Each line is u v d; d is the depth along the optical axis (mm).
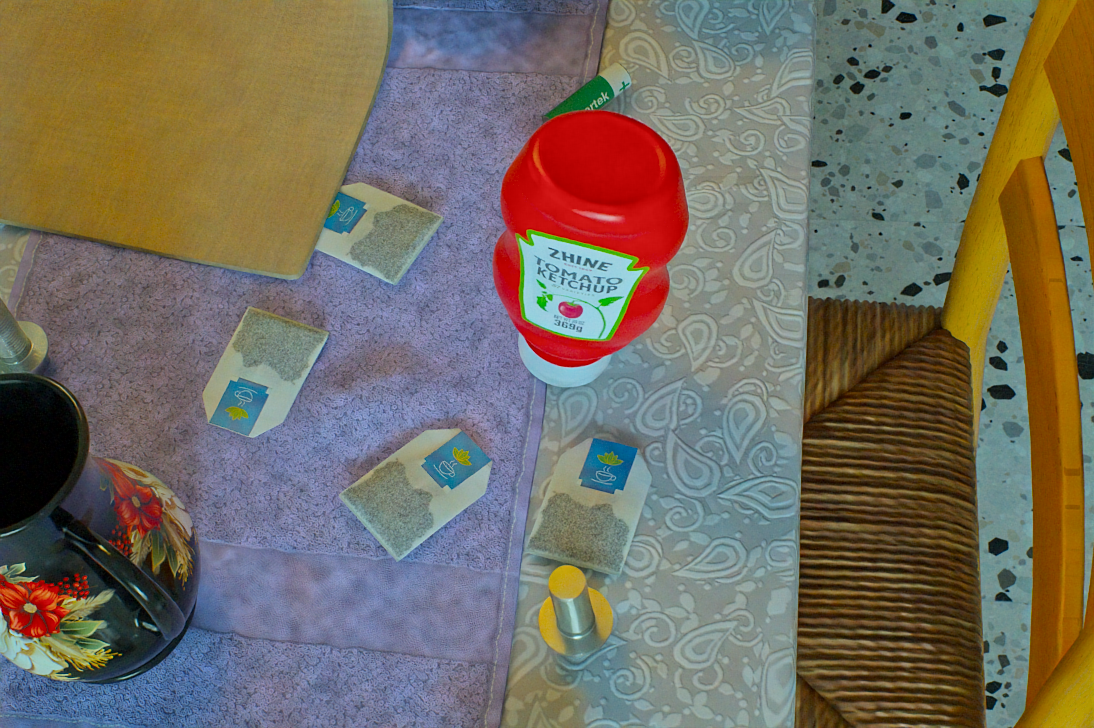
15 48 969
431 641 778
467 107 921
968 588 1121
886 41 1895
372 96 921
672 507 802
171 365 862
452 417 831
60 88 950
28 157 929
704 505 800
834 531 1130
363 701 768
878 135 1836
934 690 1081
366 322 863
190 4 969
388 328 860
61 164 924
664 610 778
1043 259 995
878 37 1898
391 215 884
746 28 932
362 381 839
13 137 937
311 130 917
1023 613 1569
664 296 777
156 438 842
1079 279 1729
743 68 919
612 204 700
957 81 1860
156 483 765
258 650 784
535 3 951
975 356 1227
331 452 828
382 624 784
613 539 791
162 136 926
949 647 1093
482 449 822
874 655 1091
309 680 775
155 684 781
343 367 849
